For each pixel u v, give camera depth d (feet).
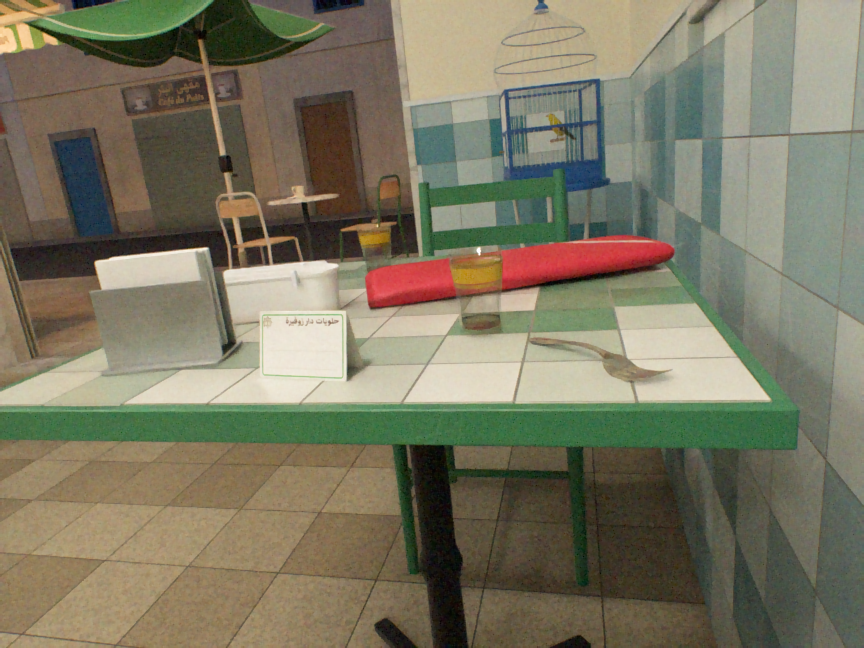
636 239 2.746
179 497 5.957
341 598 4.305
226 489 6.013
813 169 1.853
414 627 3.962
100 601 4.554
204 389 1.717
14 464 7.136
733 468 3.007
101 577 4.839
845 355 1.681
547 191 4.795
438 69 7.838
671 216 4.636
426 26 7.722
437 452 2.687
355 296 2.745
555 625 3.851
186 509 5.721
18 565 5.123
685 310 1.970
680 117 4.083
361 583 4.437
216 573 4.732
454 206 8.301
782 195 2.139
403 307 2.435
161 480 6.347
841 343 1.703
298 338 1.711
